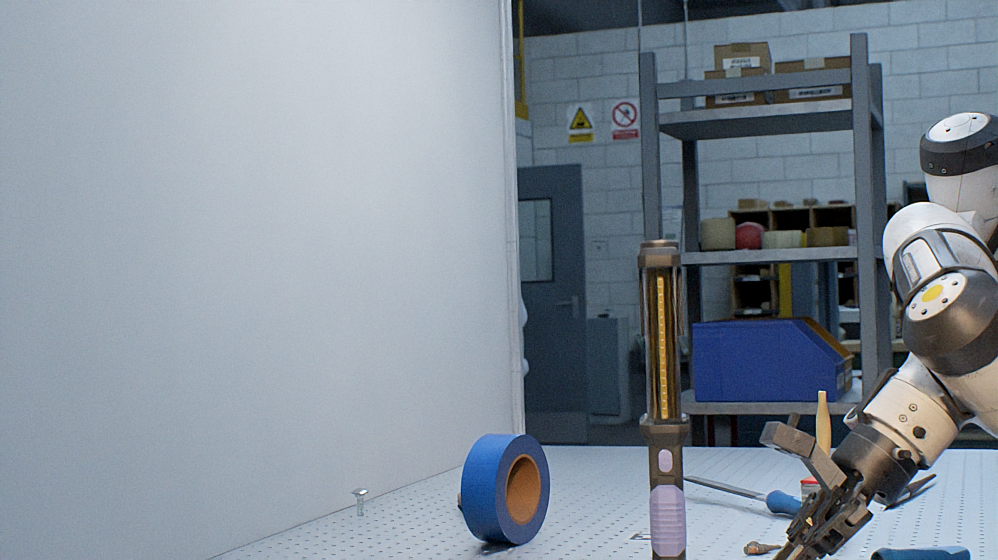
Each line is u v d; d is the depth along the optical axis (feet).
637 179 38.003
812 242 10.879
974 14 34.933
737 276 35.520
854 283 33.718
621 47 38.147
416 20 7.335
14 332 4.203
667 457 4.053
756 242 11.795
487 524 5.180
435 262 7.475
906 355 17.755
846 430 14.384
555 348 32.302
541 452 5.438
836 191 36.139
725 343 11.034
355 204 6.538
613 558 4.962
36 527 4.269
